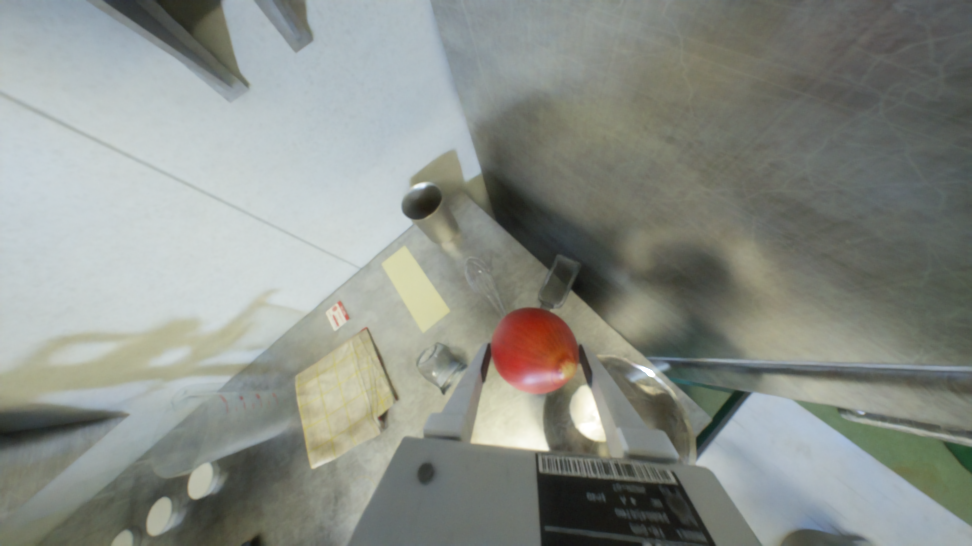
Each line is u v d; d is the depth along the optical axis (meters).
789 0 0.105
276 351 0.553
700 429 0.345
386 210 0.510
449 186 0.580
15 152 0.210
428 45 0.352
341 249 0.505
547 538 0.068
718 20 0.124
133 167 0.257
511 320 0.176
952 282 0.124
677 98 0.161
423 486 0.084
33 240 0.249
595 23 0.169
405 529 0.073
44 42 0.188
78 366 0.350
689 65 0.145
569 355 0.151
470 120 0.421
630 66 0.170
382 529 0.074
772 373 0.273
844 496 0.384
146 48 0.216
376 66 0.330
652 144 0.197
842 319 0.176
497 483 0.082
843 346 0.189
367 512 0.078
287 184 0.360
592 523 0.070
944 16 0.084
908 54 0.093
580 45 0.187
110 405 0.420
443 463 0.091
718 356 0.329
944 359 0.147
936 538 0.352
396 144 0.424
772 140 0.140
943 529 0.353
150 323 0.371
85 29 0.194
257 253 0.401
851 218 0.136
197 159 0.283
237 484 0.470
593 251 0.400
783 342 0.230
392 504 0.080
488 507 0.076
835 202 0.137
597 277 0.459
